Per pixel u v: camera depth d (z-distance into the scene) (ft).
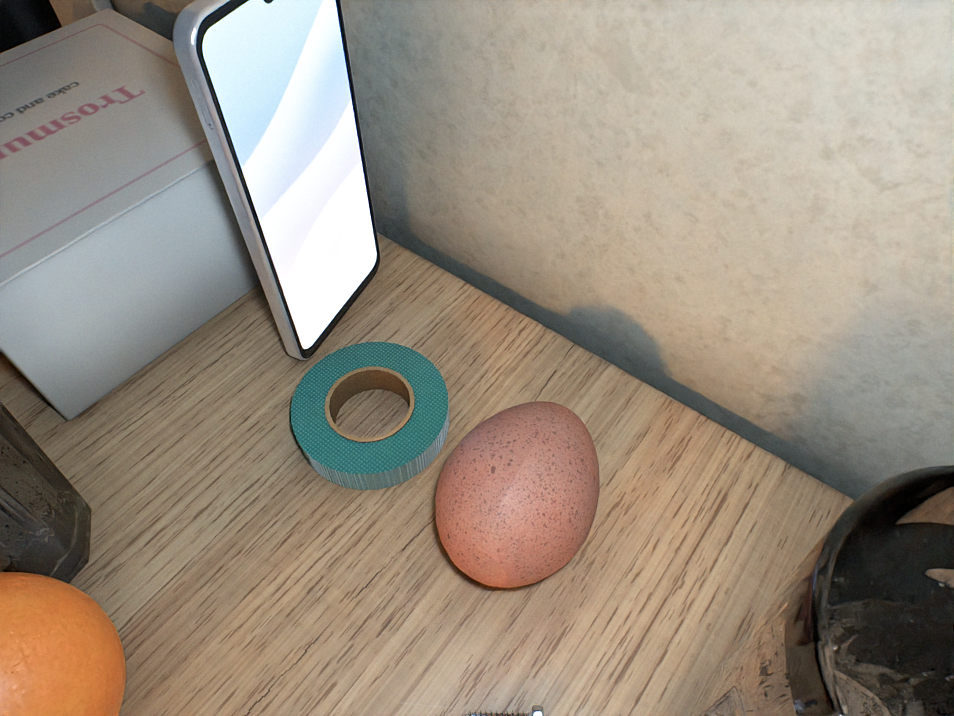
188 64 0.649
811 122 0.669
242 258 1.104
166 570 0.859
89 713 0.626
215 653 0.797
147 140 0.978
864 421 0.875
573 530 0.737
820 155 0.685
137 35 1.169
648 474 0.939
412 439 0.918
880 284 0.736
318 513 0.906
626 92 0.780
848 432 0.905
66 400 0.974
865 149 0.653
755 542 0.877
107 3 1.395
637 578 0.849
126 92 1.057
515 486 0.719
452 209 1.140
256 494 0.924
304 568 0.860
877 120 0.629
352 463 0.896
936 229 0.660
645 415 0.998
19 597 0.632
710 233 0.836
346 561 0.865
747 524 0.892
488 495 0.721
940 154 0.614
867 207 0.689
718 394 1.021
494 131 0.956
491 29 0.843
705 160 0.773
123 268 0.934
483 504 0.720
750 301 0.866
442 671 0.784
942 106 0.588
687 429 0.983
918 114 0.604
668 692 0.768
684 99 0.740
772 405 0.963
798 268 0.788
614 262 0.977
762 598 0.832
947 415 0.790
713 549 0.872
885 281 0.730
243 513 0.907
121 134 0.987
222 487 0.931
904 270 0.708
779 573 0.852
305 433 0.925
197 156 0.953
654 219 0.877
